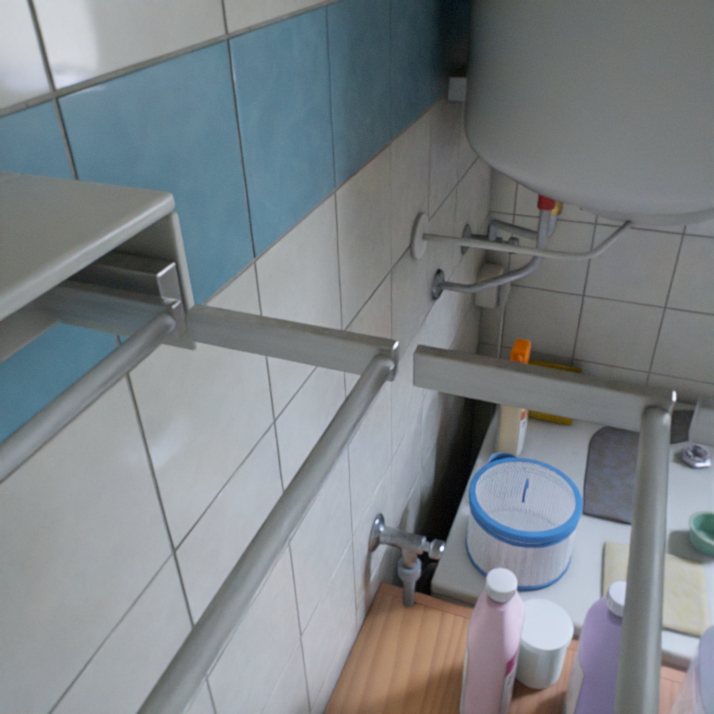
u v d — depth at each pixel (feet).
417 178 2.803
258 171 1.606
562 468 4.116
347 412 0.673
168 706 0.435
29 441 0.660
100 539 1.307
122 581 1.398
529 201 4.298
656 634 0.468
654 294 4.320
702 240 4.046
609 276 4.364
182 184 1.345
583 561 3.547
